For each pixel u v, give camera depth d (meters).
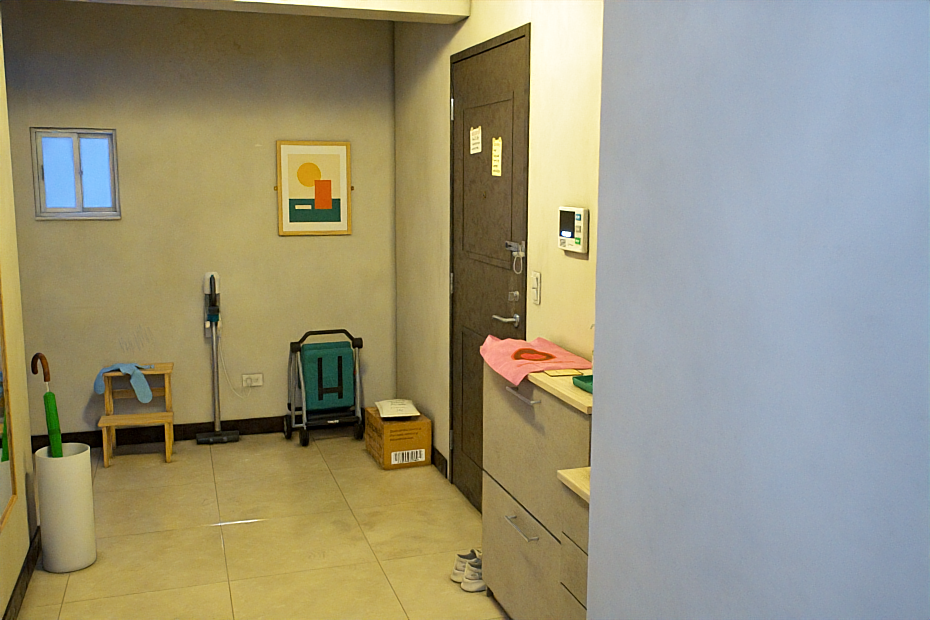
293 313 5.424
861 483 0.847
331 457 5.011
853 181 0.840
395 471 4.782
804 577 0.931
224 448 5.163
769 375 0.972
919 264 0.769
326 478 4.665
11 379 3.334
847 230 0.850
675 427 1.162
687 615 1.154
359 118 5.379
